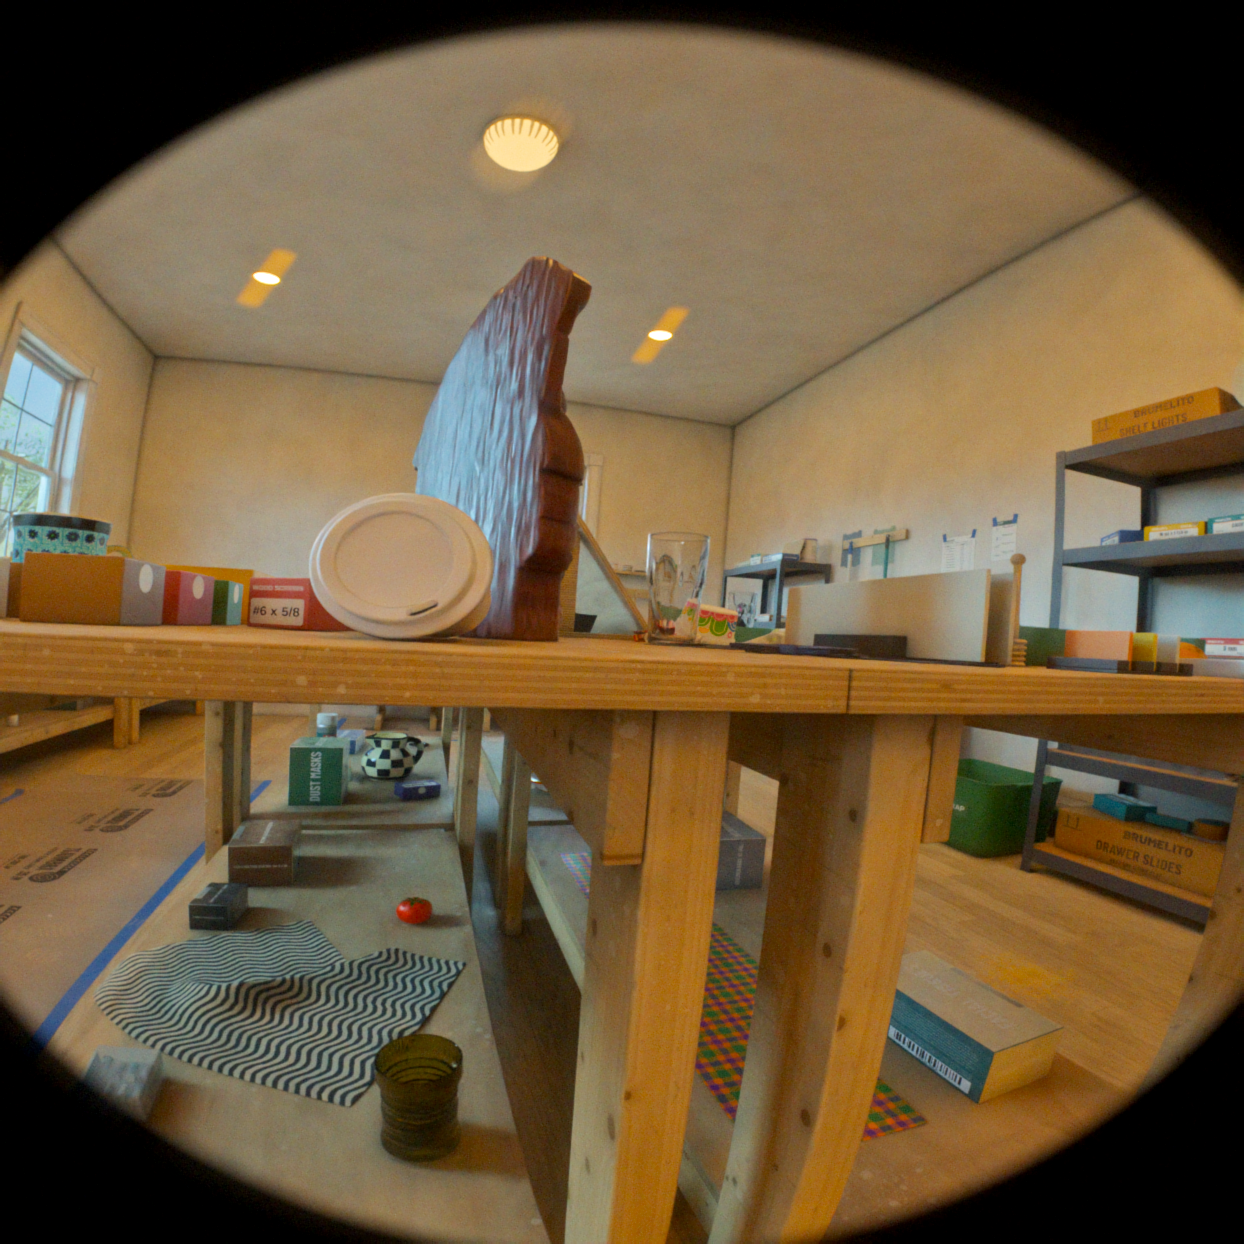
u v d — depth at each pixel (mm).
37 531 469
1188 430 1606
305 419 4654
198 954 846
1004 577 488
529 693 243
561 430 523
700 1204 516
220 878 1130
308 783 1653
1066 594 2534
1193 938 1464
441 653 233
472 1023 755
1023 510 2756
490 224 2801
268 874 1118
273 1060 634
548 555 518
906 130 1979
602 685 251
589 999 359
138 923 1350
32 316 2661
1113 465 2069
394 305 3634
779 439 4870
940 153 2082
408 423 4868
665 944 295
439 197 2588
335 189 2502
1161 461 1959
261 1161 470
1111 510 2346
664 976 296
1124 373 2268
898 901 333
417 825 1574
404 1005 780
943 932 1581
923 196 2376
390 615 318
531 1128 846
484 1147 539
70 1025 912
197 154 2125
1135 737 659
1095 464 2082
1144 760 1753
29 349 2876
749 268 3094
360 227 2815
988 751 2865
